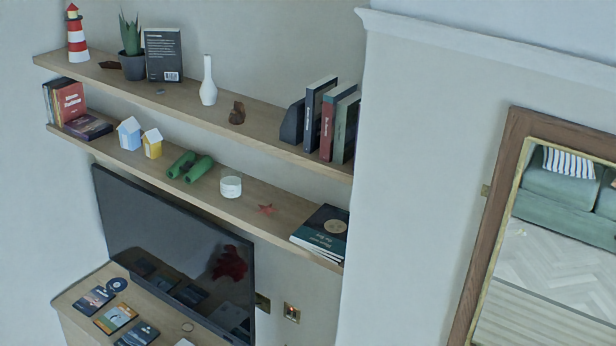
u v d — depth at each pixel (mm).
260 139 1591
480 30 958
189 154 2044
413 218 1221
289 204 1873
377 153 1207
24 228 2425
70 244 2699
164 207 2186
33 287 2569
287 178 1919
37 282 2582
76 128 2251
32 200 2419
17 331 2555
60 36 2274
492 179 1042
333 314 2078
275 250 2122
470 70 1001
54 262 2641
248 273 2031
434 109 1080
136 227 2392
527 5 890
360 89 1590
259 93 1831
